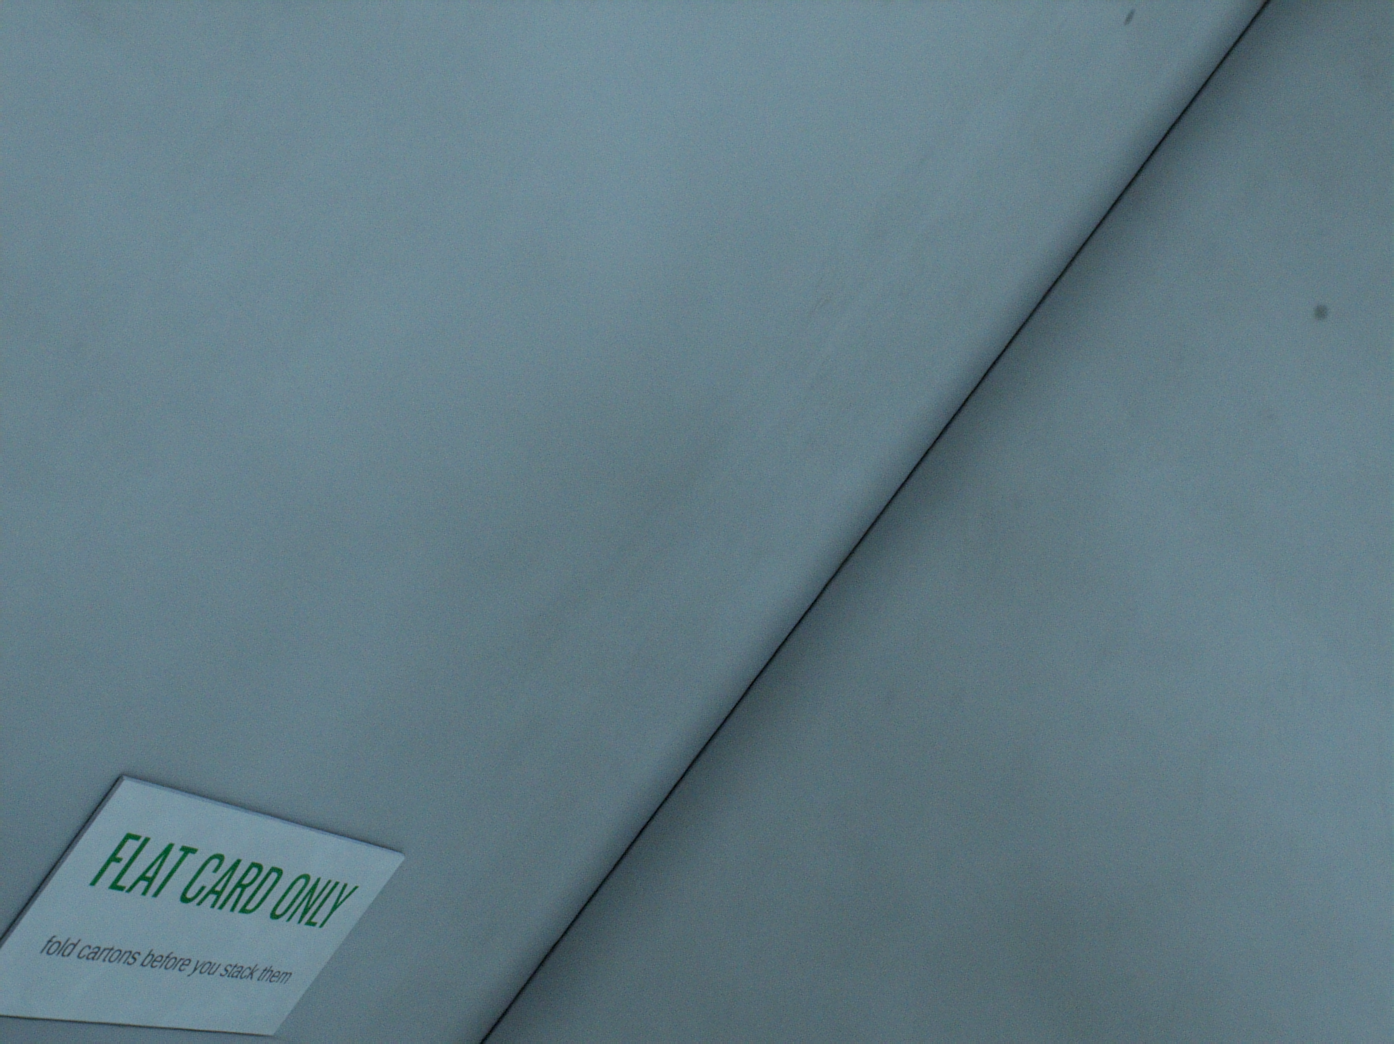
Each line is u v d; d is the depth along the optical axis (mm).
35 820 603
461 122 557
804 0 655
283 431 580
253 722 664
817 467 898
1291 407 913
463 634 738
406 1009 913
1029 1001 896
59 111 447
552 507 732
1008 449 969
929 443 987
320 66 501
